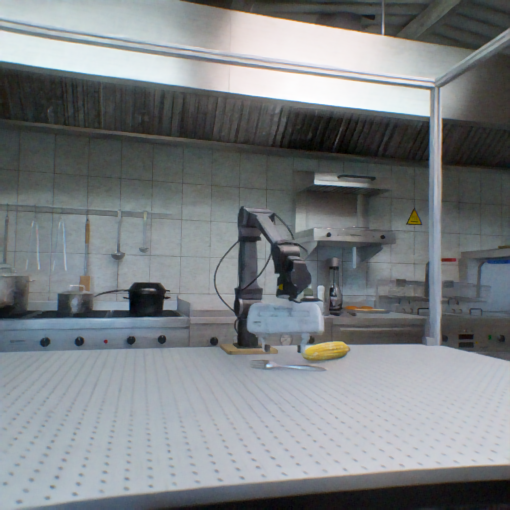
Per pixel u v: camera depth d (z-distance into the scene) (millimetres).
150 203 3207
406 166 3753
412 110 2593
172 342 2459
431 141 1787
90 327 2346
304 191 3406
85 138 3119
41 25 1454
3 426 728
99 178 3129
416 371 1220
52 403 855
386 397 938
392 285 3478
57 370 1156
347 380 1087
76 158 3098
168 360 1303
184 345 2474
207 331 2509
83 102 2906
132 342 2383
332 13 3176
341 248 3567
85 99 2913
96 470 564
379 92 2544
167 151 3255
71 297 2729
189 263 3256
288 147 3389
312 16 3227
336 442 672
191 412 805
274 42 2399
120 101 2936
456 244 3835
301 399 905
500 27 3422
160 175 3234
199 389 970
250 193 3398
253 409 829
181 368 1191
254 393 944
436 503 603
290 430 720
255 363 1276
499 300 3772
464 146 3637
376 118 3335
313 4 3083
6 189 2980
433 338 1728
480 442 692
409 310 3419
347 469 578
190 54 1560
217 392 947
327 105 2470
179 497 517
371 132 3403
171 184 3251
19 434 691
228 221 3345
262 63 1620
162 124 3086
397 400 917
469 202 3887
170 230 3233
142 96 2959
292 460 602
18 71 2746
